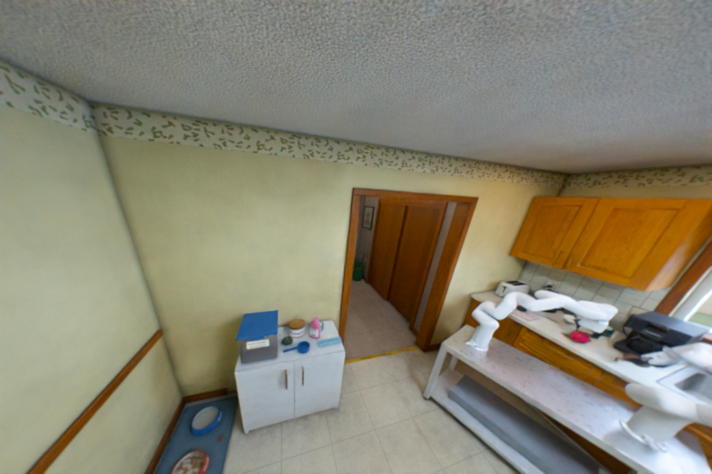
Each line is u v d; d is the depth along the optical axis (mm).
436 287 1901
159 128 877
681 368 1153
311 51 446
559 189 1781
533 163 1413
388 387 1687
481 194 1544
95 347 798
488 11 331
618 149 999
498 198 1611
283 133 1017
